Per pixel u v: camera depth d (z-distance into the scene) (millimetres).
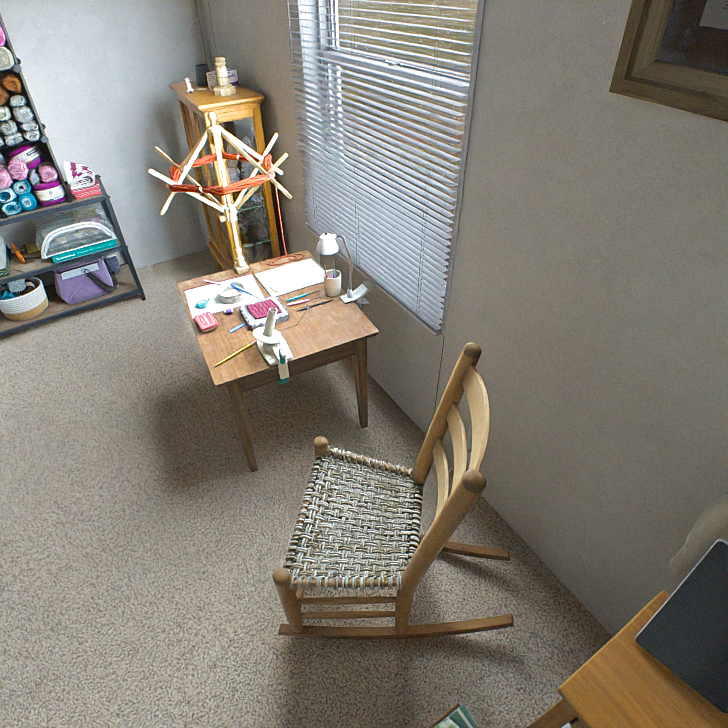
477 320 1380
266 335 1501
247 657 1323
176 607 1429
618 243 902
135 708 1218
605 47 779
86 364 2308
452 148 1167
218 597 1455
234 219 1792
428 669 1298
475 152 1140
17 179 2114
